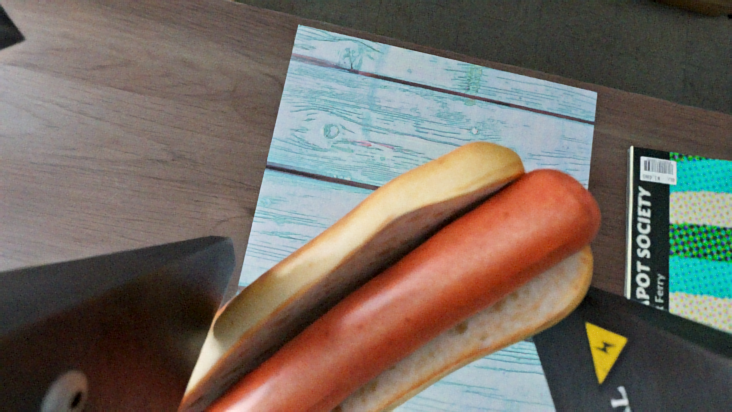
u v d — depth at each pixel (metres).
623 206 0.414
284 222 0.374
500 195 0.079
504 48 1.428
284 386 0.087
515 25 1.445
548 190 0.072
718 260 0.413
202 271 0.083
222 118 0.384
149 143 0.373
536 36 1.448
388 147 0.395
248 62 0.394
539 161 0.410
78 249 0.354
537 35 1.449
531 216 0.072
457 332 0.091
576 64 1.449
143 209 0.364
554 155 0.413
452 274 0.076
